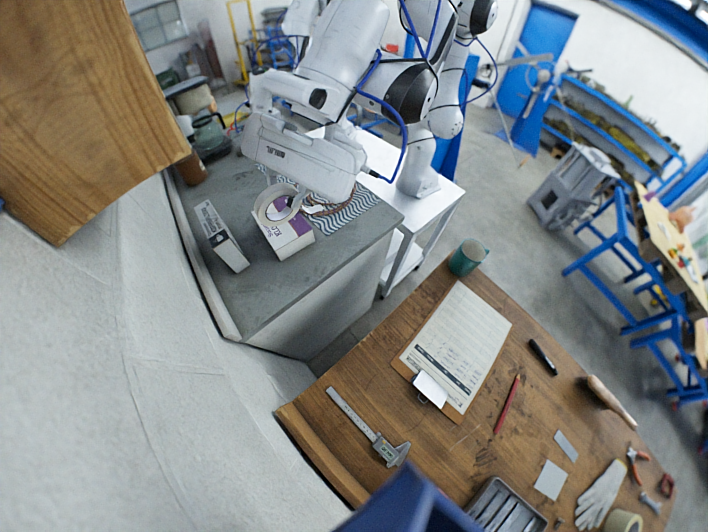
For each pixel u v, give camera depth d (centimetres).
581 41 159.7
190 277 43.2
